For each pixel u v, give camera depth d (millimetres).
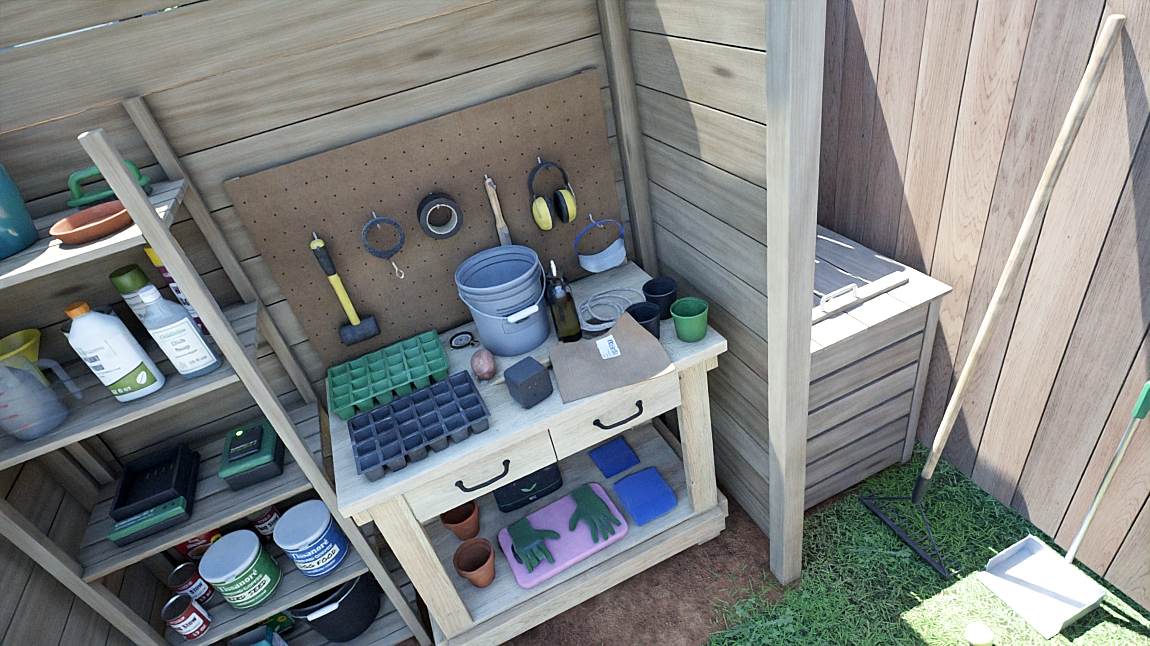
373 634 1963
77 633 1456
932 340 1897
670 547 1974
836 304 1789
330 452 1944
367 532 1831
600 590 1940
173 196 1278
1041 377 1673
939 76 1615
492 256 1759
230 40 1331
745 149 1319
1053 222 1483
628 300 1816
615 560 1930
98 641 1512
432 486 1483
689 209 1664
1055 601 1737
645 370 1542
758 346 1598
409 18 1442
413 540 1571
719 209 1516
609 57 1642
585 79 1649
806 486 2041
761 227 1375
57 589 1450
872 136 1906
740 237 1475
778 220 1214
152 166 1389
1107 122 1298
